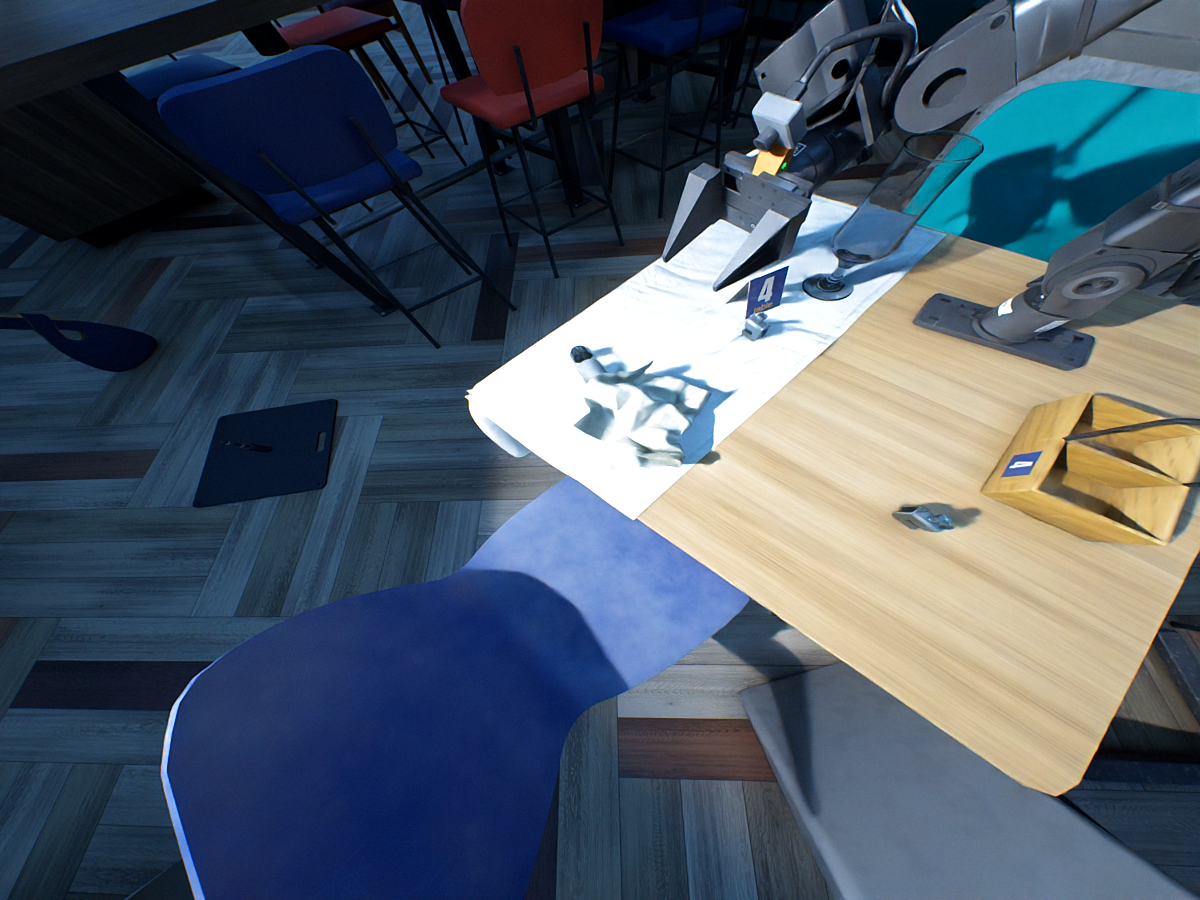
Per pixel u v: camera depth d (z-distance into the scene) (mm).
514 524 631
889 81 259
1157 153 541
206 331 1548
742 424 392
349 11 1387
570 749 836
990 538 325
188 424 1334
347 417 1296
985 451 360
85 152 1617
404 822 293
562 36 837
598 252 1591
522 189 1846
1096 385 383
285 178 719
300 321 1533
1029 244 702
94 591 1081
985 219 708
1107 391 379
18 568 1131
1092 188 603
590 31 871
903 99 251
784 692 797
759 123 257
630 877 738
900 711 650
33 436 1361
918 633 297
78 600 1073
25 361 1546
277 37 963
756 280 403
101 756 896
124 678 970
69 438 1345
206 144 646
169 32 683
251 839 238
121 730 917
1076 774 254
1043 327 368
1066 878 364
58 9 745
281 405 1341
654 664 525
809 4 2171
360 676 366
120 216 1822
